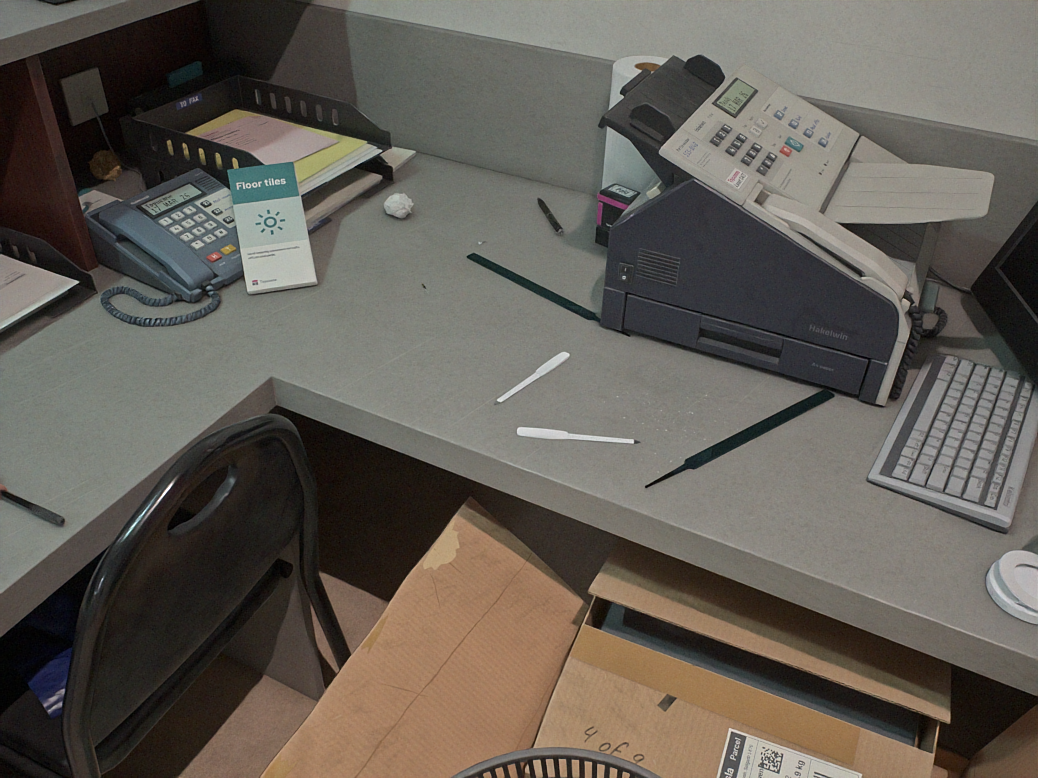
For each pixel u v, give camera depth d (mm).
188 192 1446
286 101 1858
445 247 1481
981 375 1201
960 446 1093
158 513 880
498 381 1202
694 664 1178
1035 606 900
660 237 1182
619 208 1437
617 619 1226
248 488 1024
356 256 1451
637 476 1065
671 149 1117
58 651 1139
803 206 1119
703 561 1016
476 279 1405
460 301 1354
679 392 1194
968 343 1302
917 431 1111
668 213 1159
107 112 1695
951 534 1005
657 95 1249
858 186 1221
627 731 1084
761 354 1221
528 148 1655
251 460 1015
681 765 1056
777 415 1153
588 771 1058
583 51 1529
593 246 1497
